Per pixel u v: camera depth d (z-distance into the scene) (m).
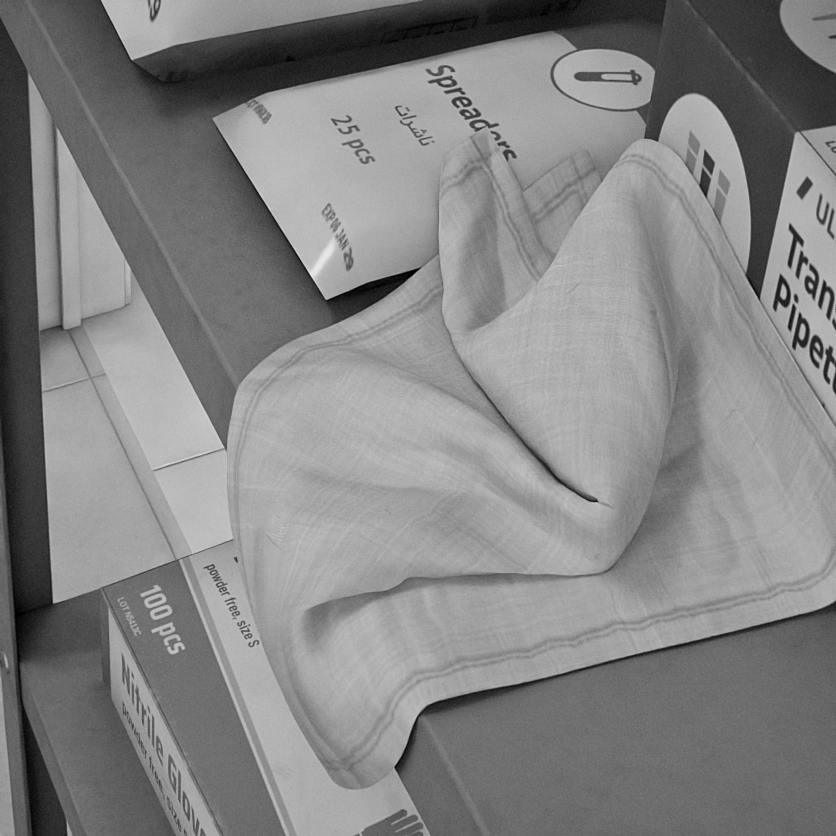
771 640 0.507
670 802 0.464
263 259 0.606
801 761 0.477
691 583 0.517
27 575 1.030
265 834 0.873
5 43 0.845
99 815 0.949
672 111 0.573
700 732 0.481
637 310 0.542
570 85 0.653
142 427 2.581
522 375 0.538
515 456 0.514
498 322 0.554
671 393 0.543
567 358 0.536
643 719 0.483
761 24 0.549
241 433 0.553
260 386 0.556
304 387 0.550
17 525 1.007
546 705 0.483
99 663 1.022
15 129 0.873
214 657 0.948
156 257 0.612
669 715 0.484
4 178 0.884
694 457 0.555
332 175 0.600
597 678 0.491
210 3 0.656
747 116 0.530
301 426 0.544
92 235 2.663
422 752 0.479
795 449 0.530
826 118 0.514
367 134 0.619
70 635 1.034
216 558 0.998
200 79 0.680
